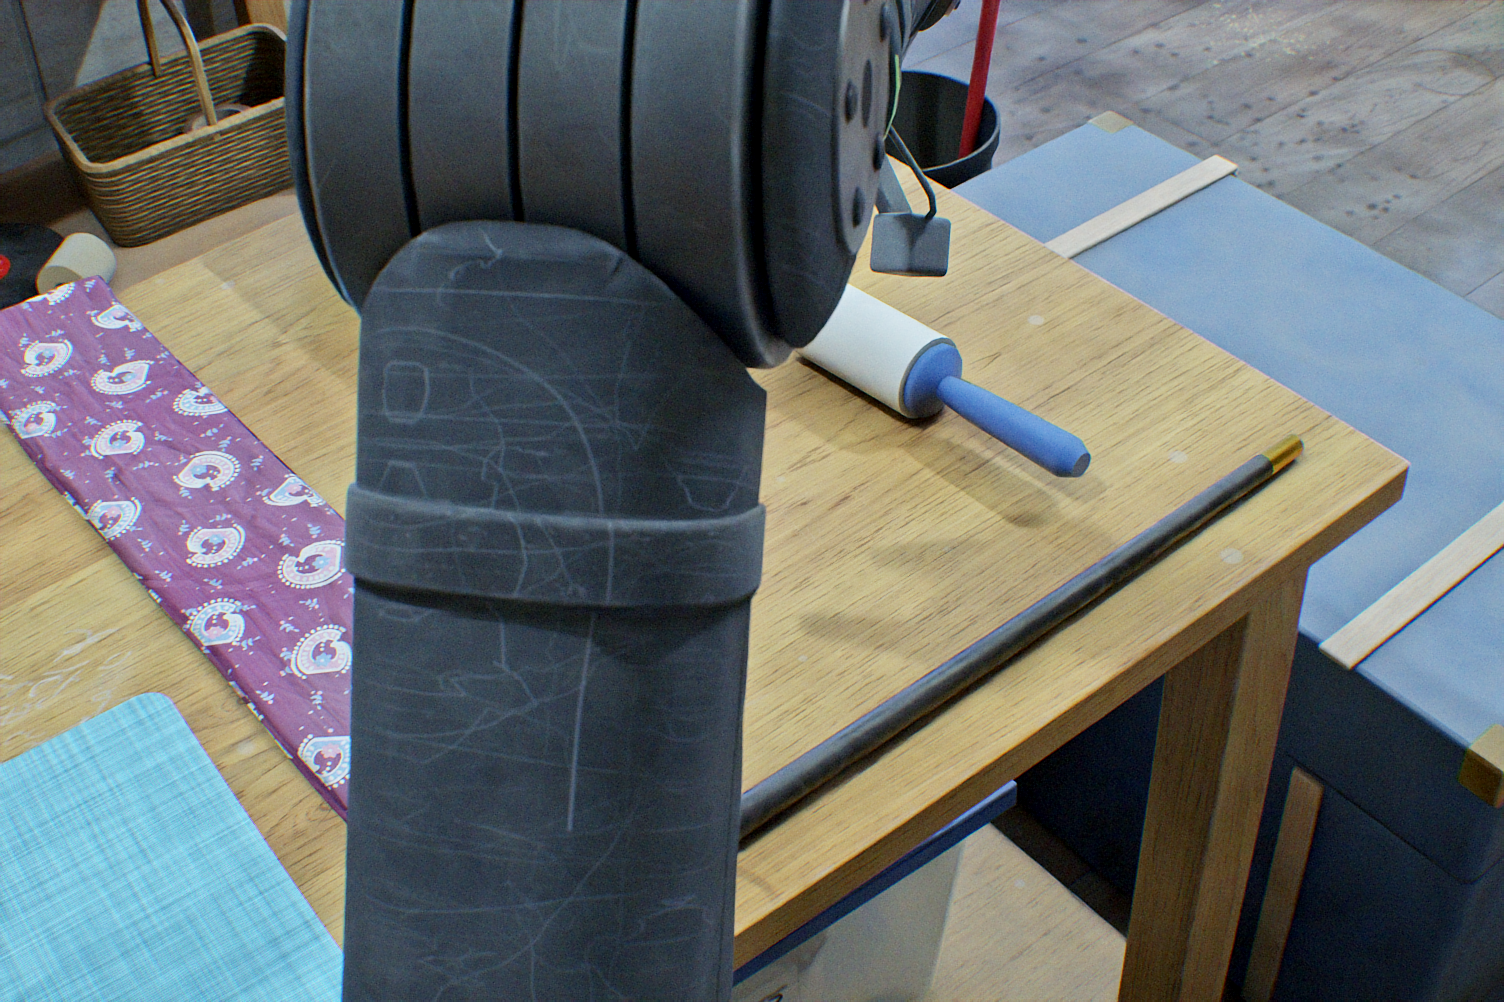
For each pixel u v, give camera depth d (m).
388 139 0.311
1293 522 1.065
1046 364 1.189
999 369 1.188
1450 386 1.661
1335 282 1.792
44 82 2.695
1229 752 1.223
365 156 0.313
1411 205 2.761
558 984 0.324
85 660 1.032
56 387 1.222
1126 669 0.989
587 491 0.315
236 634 1.032
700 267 0.313
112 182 2.401
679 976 0.336
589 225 0.312
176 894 0.900
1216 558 1.046
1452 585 1.461
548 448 0.314
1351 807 1.480
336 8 0.308
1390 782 1.427
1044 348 1.202
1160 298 1.785
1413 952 1.492
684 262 0.313
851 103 0.321
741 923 0.876
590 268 0.309
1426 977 1.492
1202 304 1.774
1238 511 1.074
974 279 1.264
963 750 0.950
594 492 0.315
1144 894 1.378
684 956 0.337
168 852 0.921
